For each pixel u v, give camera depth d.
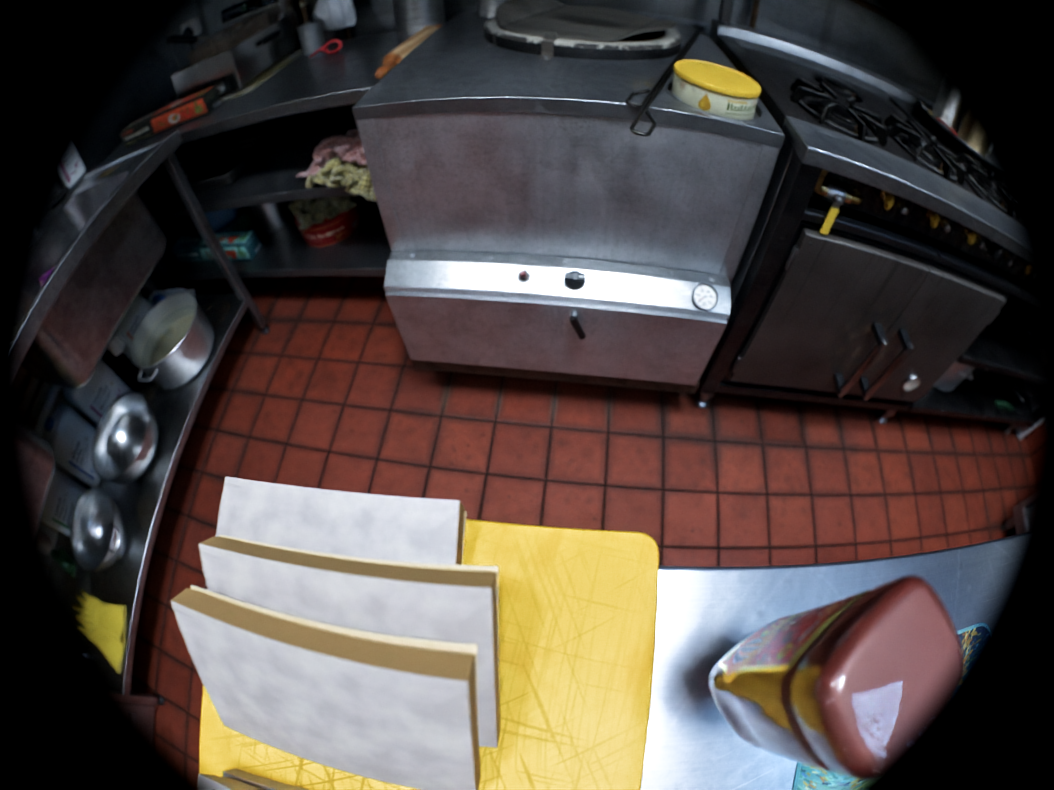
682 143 0.692
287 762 0.193
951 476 1.178
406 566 0.217
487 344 1.108
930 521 1.103
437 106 0.681
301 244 1.457
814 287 0.826
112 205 0.689
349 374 1.451
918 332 0.854
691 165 0.727
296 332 1.553
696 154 0.705
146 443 0.975
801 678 0.112
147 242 0.899
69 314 0.658
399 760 0.180
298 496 0.266
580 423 1.348
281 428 1.348
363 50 1.042
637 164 0.747
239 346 1.531
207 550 0.204
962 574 0.245
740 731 0.166
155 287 1.464
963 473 1.177
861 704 0.089
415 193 0.854
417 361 1.236
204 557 0.204
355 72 0.918
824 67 0.919
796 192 0.661
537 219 0.887
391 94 0.697
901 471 1.211
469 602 0.197
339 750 0.182
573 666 0.239
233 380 1.450
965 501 1.119
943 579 0.247
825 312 0.878
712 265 0.920
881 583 0.256
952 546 1.040
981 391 1.154
